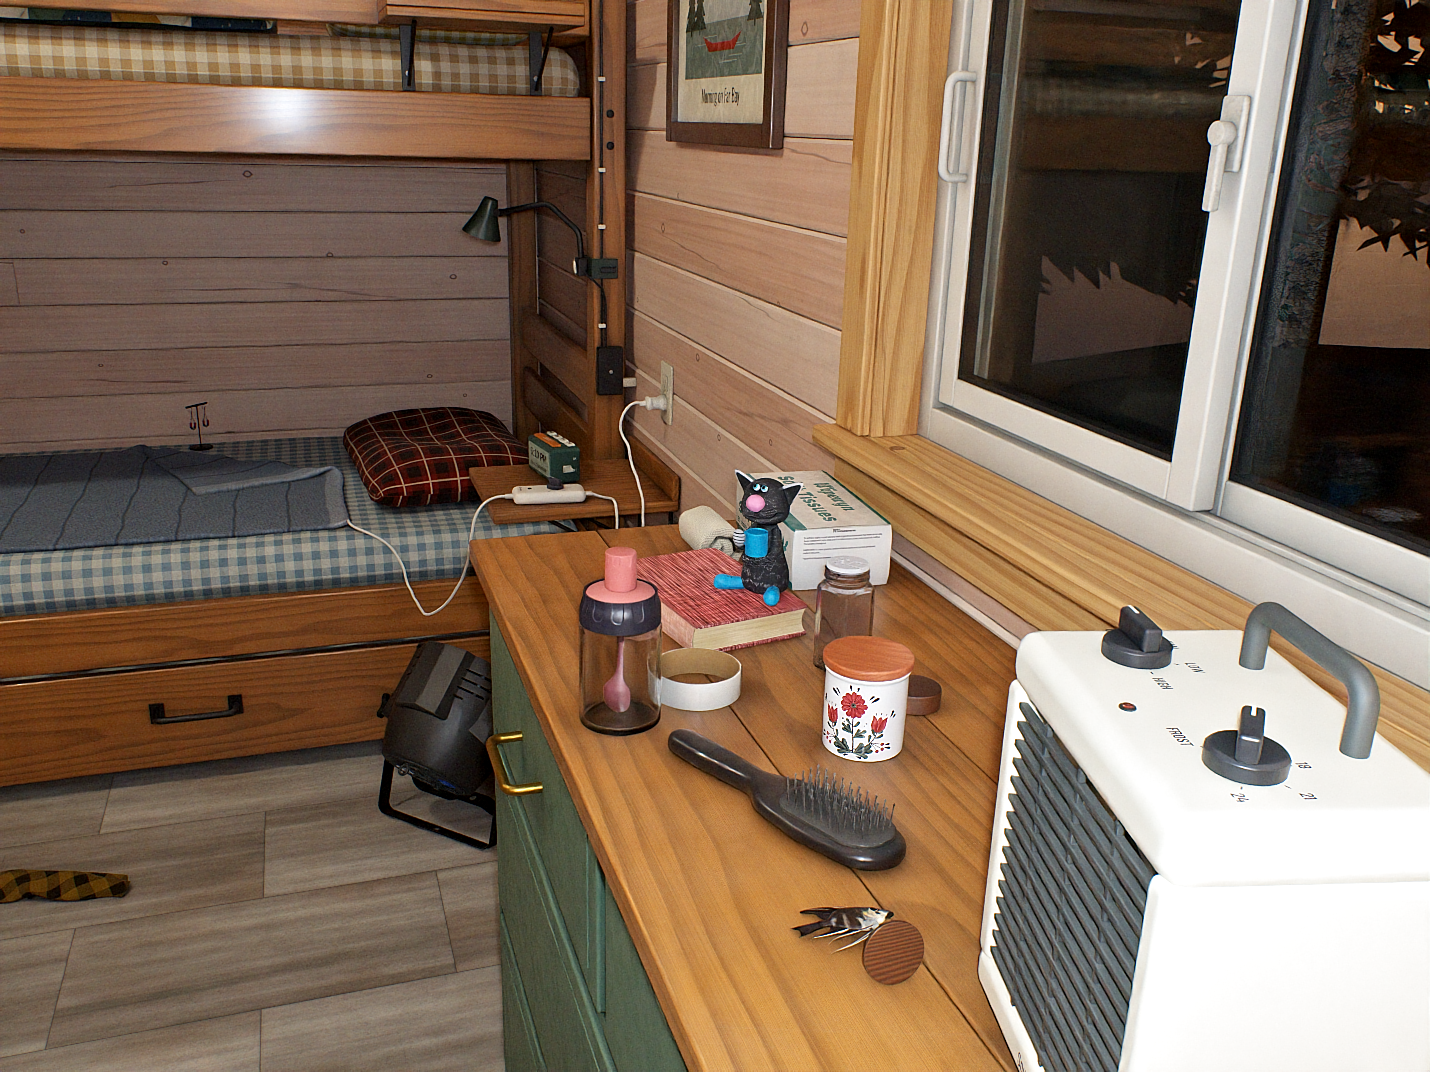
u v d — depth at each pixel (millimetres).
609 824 887
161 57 2179
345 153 2284
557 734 1015
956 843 876
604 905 988
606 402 2590
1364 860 479
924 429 1535
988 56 1354
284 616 2520
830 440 1543
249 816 2452
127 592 2442
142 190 3141
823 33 1575
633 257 2533
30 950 2044
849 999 716
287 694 2576
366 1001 1950
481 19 2095
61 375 3214
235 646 2506
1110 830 533
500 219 3452
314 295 3355
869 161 1444
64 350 3200
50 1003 1925
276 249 3288
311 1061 1823
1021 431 1342
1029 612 1197
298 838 2383
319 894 2214
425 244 3408
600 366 2538
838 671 967
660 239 2339
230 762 2653
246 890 2219
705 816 901
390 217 3356
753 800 899
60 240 3117
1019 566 1152
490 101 2338
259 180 3222
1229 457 1090
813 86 1617
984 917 705
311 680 2583
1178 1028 498
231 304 3296
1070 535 1180
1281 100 999
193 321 3277
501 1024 1910
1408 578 919
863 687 964
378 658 2616
